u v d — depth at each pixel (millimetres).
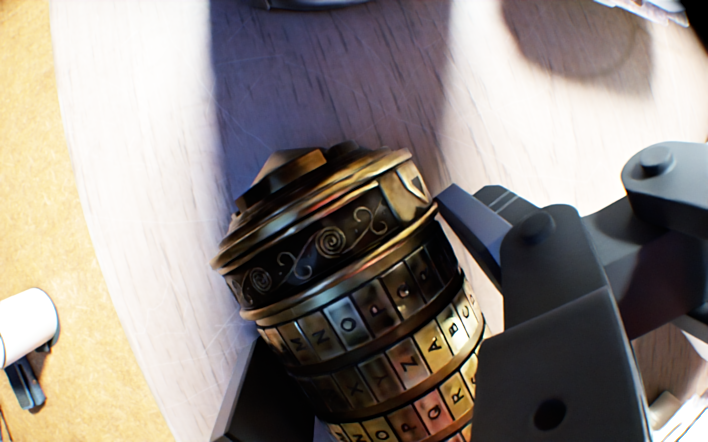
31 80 832
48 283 990
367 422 77
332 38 99
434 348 73
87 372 1057
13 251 970
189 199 113
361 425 78
